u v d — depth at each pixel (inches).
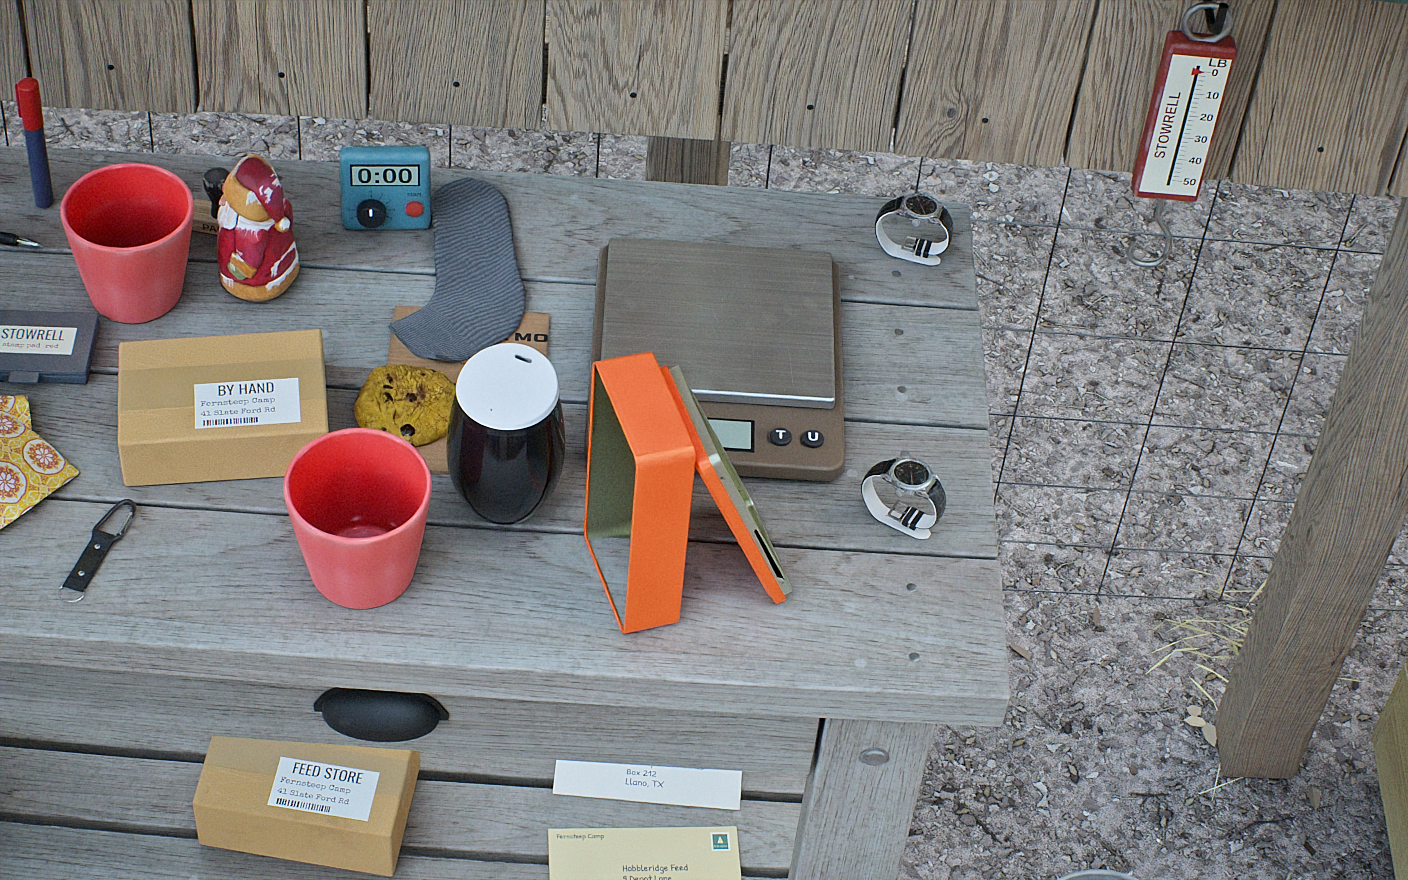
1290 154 82.57
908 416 76.96
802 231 82.51
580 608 70.84
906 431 76.54
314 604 70.25
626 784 98.03
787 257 79.69
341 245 80.58
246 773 93.61
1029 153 82.93
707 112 82.03
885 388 77.73
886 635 70.91
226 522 72.11
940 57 80.03
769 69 80.64
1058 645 115.69
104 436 74.13
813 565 72.53
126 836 94.63
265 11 79.21
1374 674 115.61
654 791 97.88
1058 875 106.75
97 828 95.50
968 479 75.33
